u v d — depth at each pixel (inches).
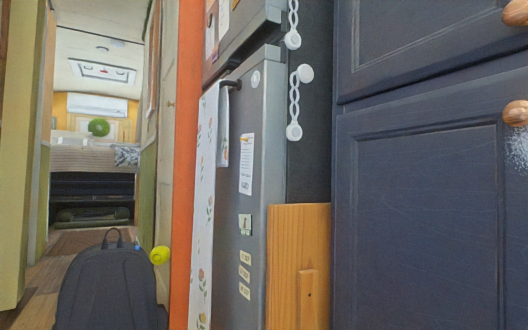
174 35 52.55
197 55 45.53
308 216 25.99
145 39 102.80
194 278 34.93
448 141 16.54
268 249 24.44
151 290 40.28
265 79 25.59
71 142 159.08
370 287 21.10
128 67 135.72
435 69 17.19
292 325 24.93
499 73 14.41
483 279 14.73
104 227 137.33
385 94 21.13
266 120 25.51
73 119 175.99
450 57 16.30
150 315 40.13
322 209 26.76
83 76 147.66
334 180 25.67
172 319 42.86
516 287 13.25
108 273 37.71
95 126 179.34
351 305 22.42
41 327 47.81
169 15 58.97
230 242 31.25
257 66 26.82
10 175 51.91
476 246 15.07
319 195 28.10
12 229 51.94
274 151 25.82
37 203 79.74
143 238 80.90
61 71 140.86
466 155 15.66
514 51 14.21
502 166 14.02
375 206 20.98
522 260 13.09
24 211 55.04
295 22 26.87
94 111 175.71
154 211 63.80
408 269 18.46
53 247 97.95
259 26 27.03
